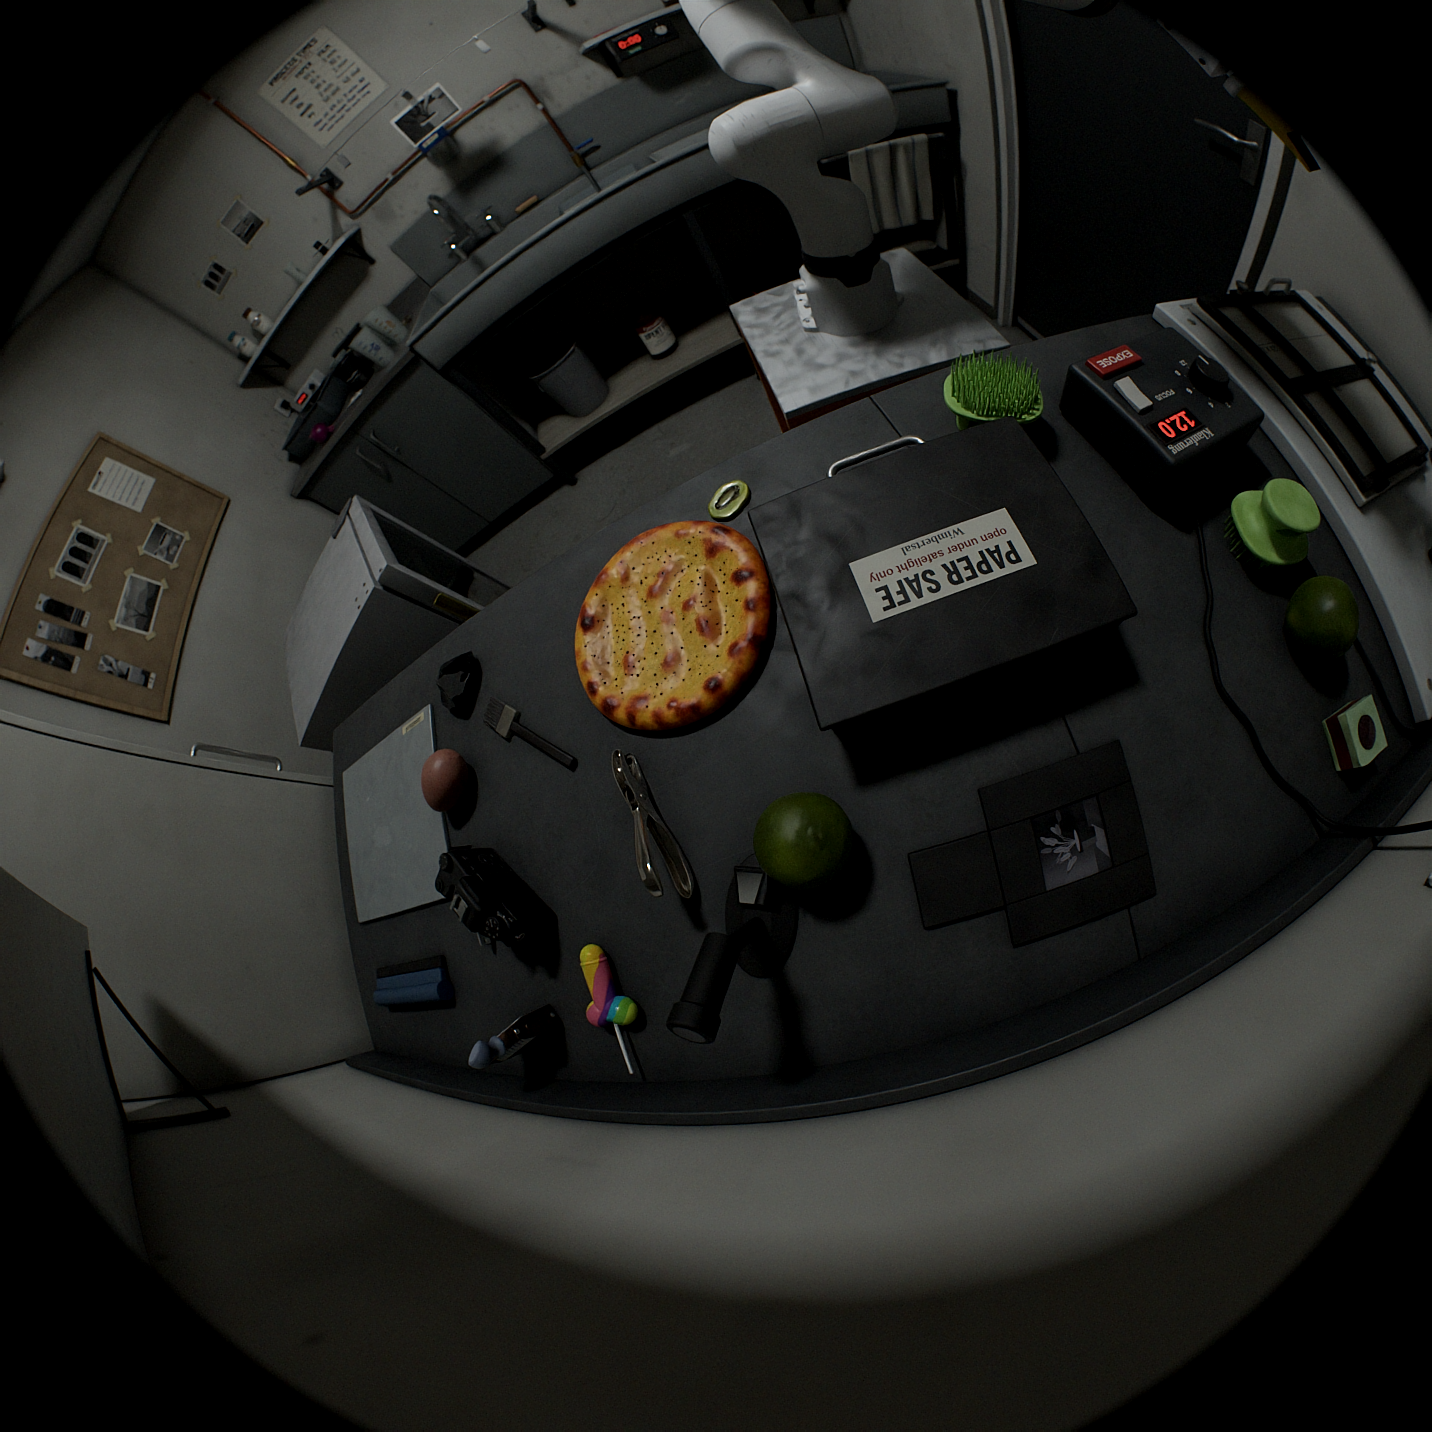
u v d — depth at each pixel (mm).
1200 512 268
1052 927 265
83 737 261
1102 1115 132
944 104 553
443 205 855
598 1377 55
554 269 949
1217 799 232
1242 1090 81
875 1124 221
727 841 381
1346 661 180
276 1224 94
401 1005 499
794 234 1381
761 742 388
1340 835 152
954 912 297
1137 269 569
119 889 262
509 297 981
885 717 330
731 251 1422
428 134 535
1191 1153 74
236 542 977
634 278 1450
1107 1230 67
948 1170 152
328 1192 153
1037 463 280
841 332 590
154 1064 197
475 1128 298
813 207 392
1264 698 223
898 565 308
